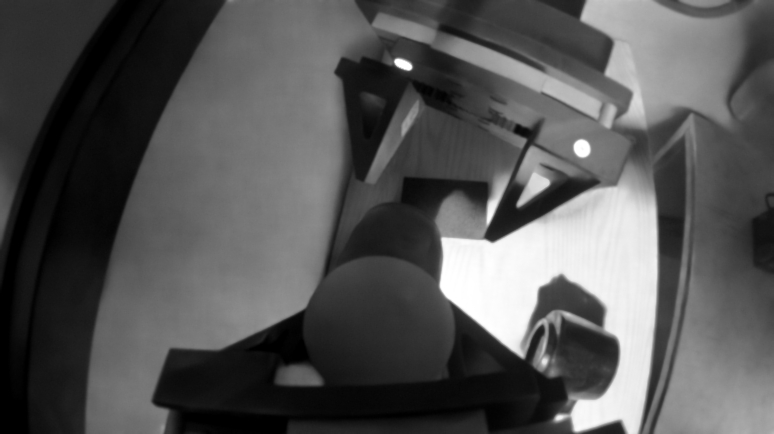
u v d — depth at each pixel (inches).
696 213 19.44
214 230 8.94
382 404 2.72
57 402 3.47
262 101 10.20
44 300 3.48
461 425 2.61
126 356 5.96
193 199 7.93
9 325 3.22
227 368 3.02
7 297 3.37
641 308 15.36
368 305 3.78
